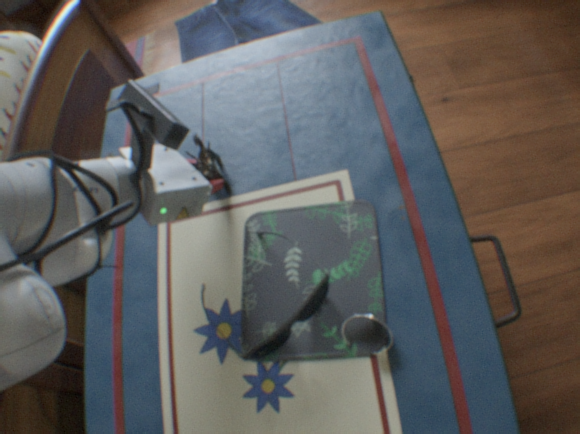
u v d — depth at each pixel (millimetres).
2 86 785
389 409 474
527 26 1382
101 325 611
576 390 864
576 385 870
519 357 939
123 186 482
